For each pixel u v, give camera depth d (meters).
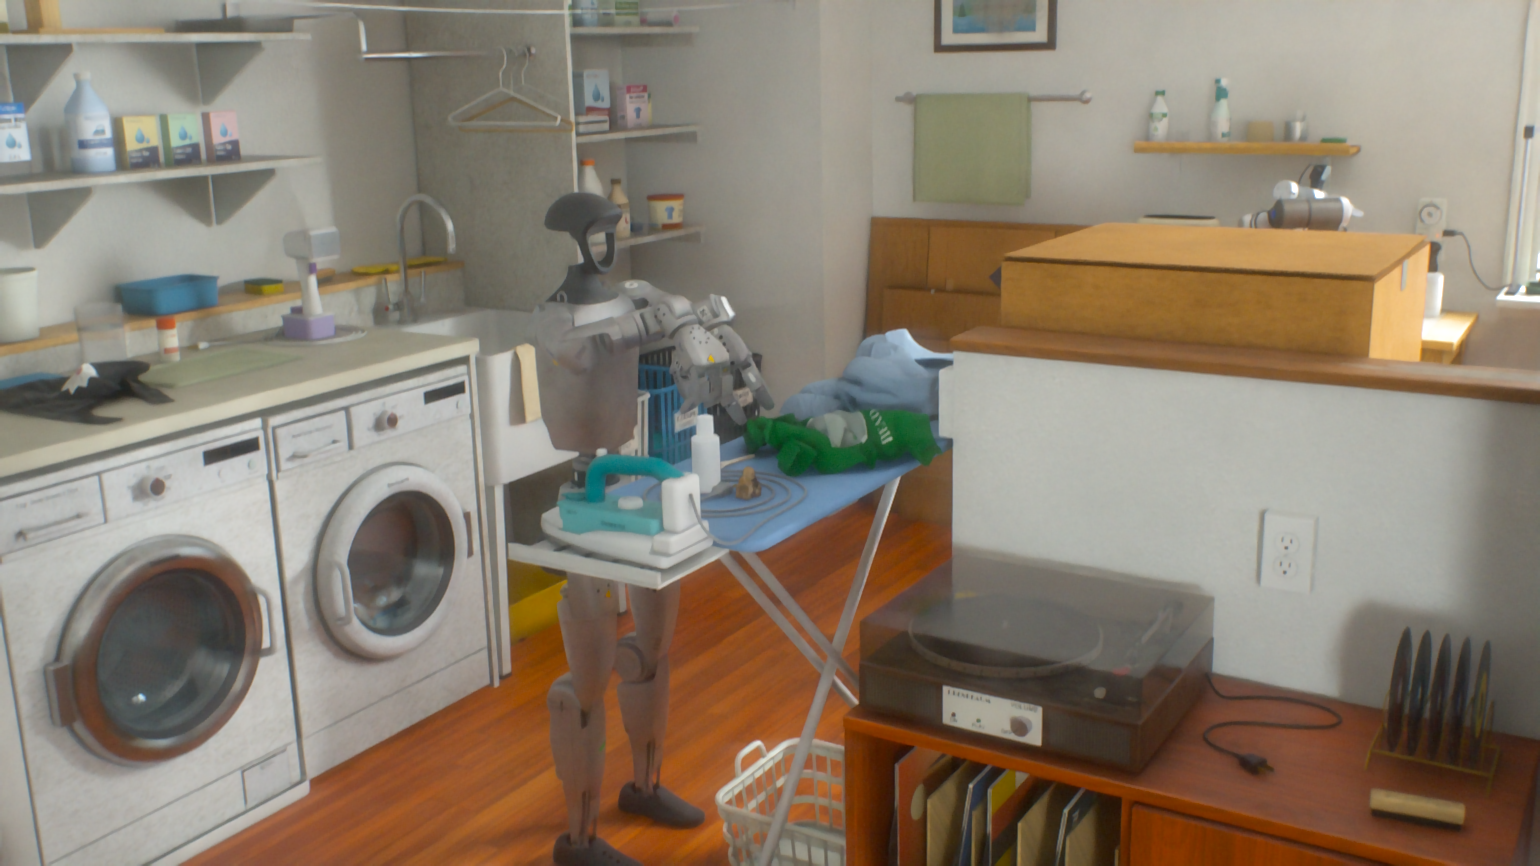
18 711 2.695
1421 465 2.110
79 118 3.268
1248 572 2.280
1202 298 2.360
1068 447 2.393
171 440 2.909
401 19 4.278
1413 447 2.110
